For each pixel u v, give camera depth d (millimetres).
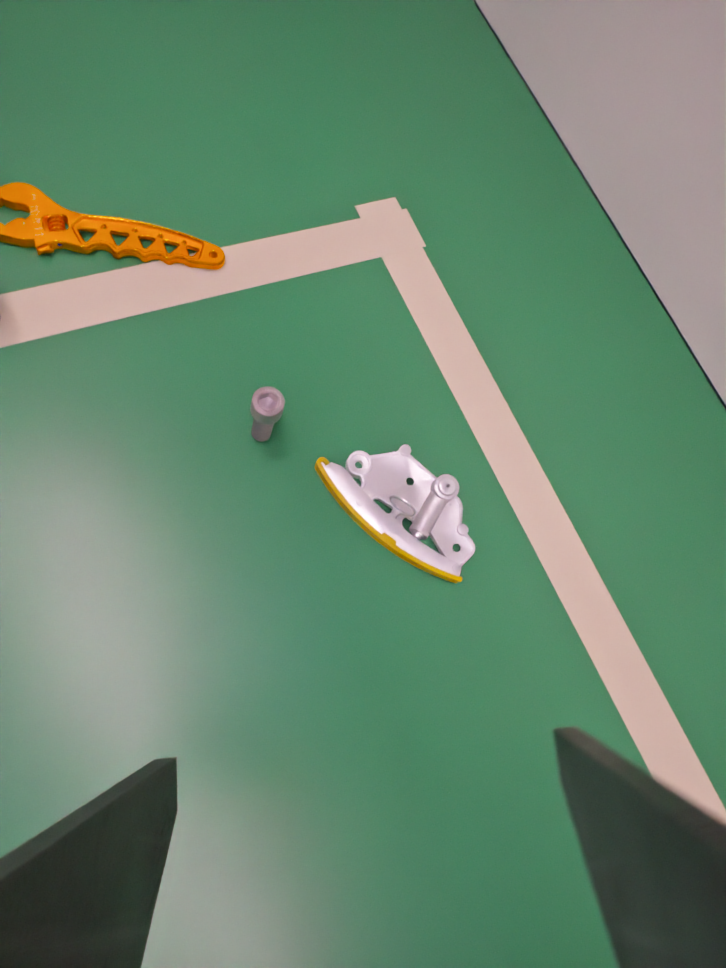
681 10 414
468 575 391
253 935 304
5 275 381
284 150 462
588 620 400
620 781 90
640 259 508
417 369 429
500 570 397
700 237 457
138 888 105
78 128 426
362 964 311
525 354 455
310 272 433
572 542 415
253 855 315
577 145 525
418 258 460
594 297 489
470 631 379
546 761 365
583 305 484
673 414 471
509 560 401
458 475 411
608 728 381
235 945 301
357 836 329
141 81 451
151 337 391
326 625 360
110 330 386
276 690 343
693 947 70
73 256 395
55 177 410
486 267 473
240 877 311
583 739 115
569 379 458
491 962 325
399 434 410
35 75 432
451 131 509
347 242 449
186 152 441
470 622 381
